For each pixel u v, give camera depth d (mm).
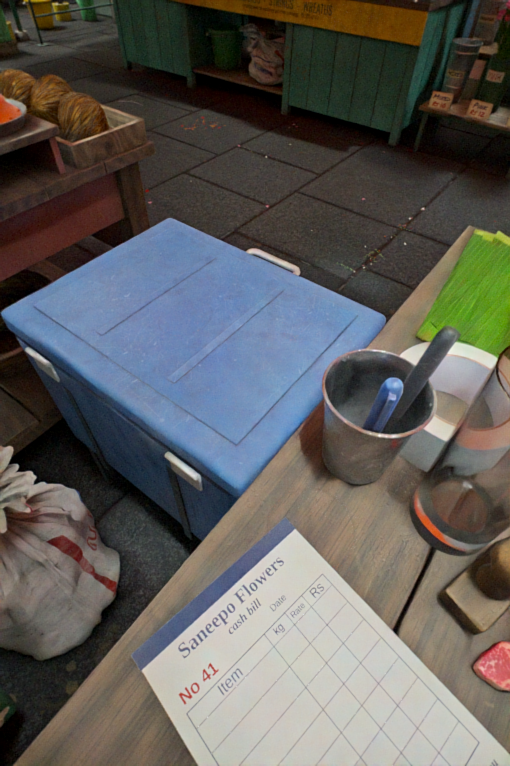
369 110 2776
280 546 304
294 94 3015
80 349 687
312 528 323
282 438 591
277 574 292
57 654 881
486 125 2423
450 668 267
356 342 712
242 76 3316
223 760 229
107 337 702
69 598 826
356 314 753
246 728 238
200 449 572
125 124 883
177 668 256
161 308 752
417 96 2760
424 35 2385
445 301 476
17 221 831
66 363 679
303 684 252
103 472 1154
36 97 873
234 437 581
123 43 3655
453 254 569
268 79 3136
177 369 659
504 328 449
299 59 2852
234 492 558
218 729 238
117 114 933
